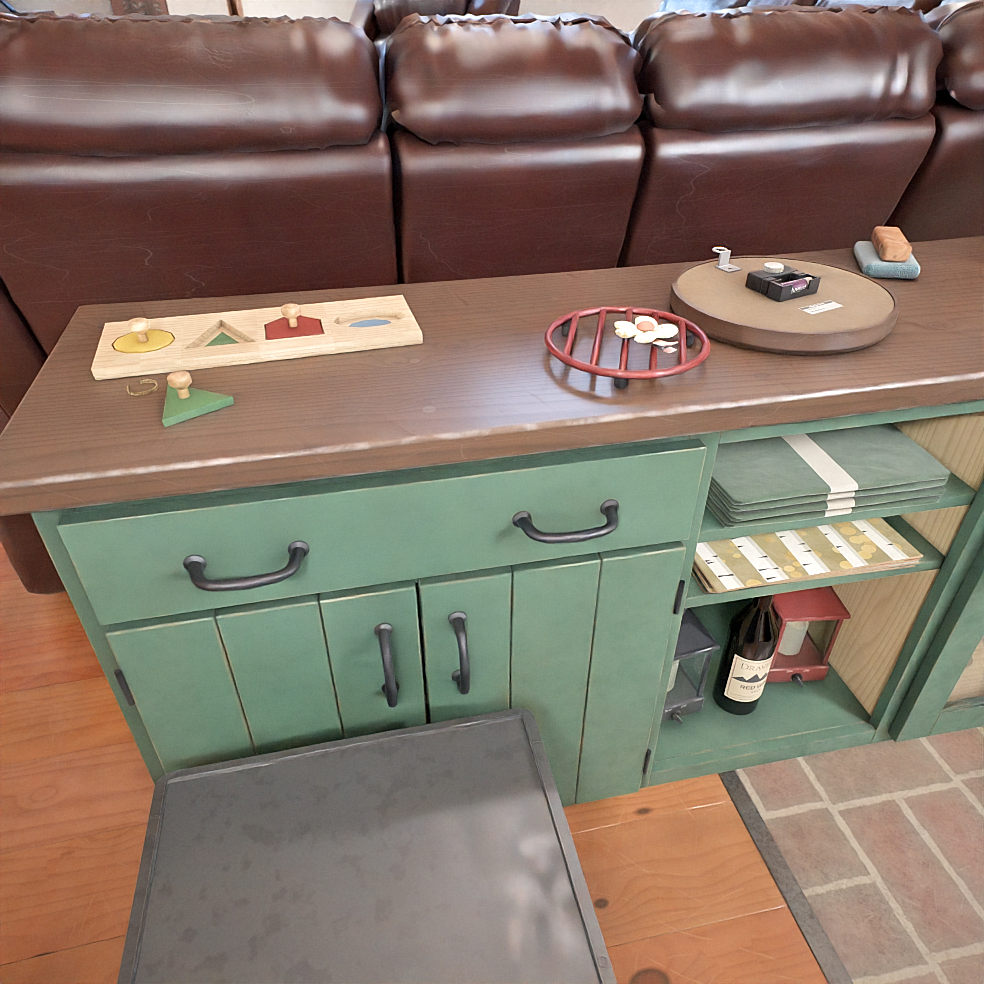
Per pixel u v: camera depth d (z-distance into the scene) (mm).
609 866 1127
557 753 1027
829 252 1087
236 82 947
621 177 1115
